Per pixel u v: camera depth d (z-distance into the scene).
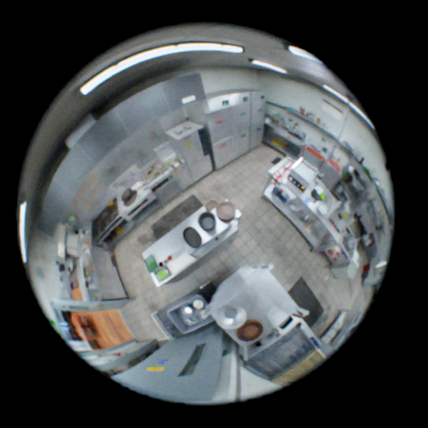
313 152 1.050
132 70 0.310
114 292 1.736
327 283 1.335
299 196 1.512
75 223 1.924
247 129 2.502
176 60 0.477
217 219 1.227
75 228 1.984
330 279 1.341
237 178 2.961
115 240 2.640
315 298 1.299
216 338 0.666
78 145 0.675
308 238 1.777
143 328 1.668
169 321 1.052
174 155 2.586
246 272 1.140
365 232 1.071
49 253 0.750
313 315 1.108
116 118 0.833
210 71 1.357
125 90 0.929
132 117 0.962
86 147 0.789
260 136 2.962
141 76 0.625
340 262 1.173
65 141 0.576
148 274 2.297
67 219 1.649
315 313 1.106
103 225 2.232
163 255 1.542
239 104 1.779
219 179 3.052
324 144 1.781
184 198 2.995
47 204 0.583
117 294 1.774
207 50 0.308
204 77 1.471
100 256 2.069
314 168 1.339
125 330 1.604
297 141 2.189
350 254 0.956
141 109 0.950
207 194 2.912
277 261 1.938
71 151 0.634
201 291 1.277
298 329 0.351
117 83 0.412
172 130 2.115
